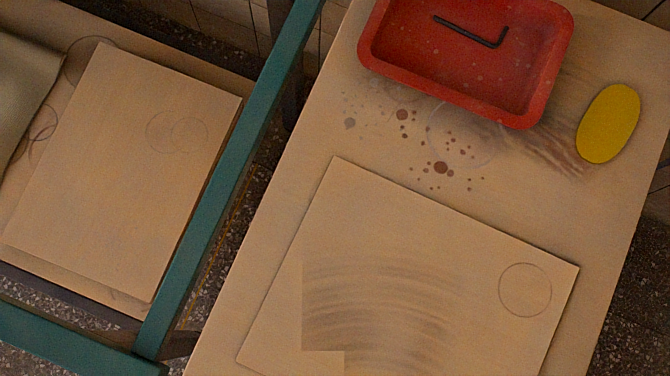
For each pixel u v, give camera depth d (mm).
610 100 884
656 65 900
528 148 874
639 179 871
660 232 1756
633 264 1739
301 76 1441
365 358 815
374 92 882
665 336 1707
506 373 816
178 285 868
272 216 848
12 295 1678
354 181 854
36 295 1680
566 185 866
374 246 840
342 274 832
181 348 1382
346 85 882
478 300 831
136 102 1452
